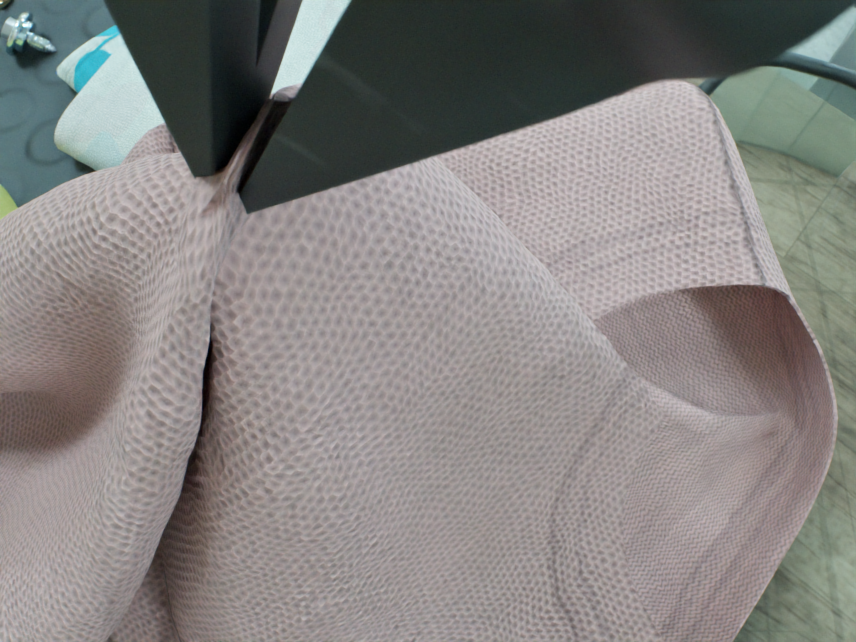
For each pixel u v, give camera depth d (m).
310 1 0.260
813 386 0.211
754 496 0.215
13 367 0.150
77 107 0.250
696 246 0.198
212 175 0.084
